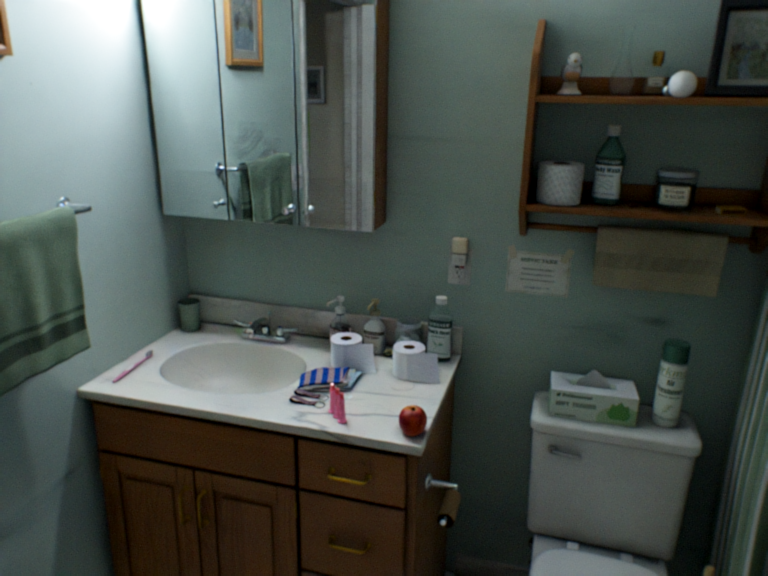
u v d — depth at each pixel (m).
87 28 1.661
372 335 1.965
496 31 1.705
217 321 2.208
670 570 2.029
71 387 1.732
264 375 2.048
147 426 1.731
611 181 1.643
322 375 1.801
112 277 1.841
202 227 2.139
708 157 1.654
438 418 1.784
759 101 1.444
